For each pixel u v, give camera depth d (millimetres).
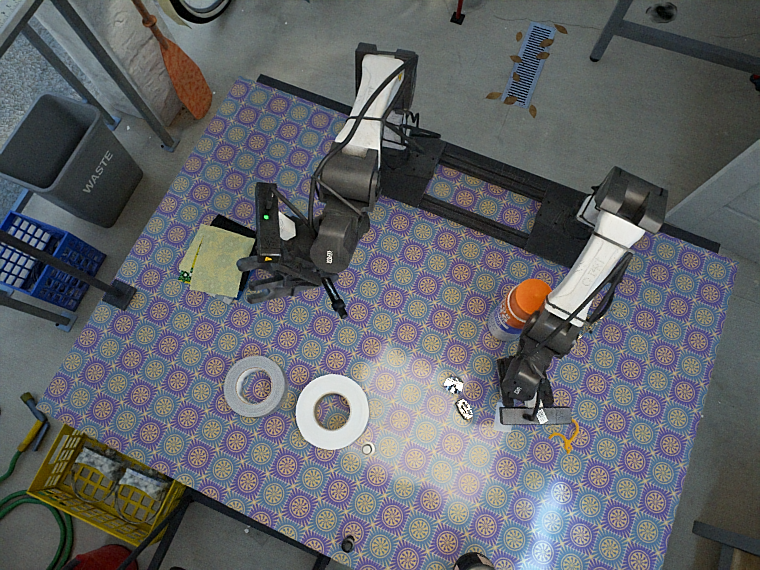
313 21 2431
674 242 1187
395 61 747
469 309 1148
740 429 1853
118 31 1801
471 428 1073
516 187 1205
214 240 1190
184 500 1727
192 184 1253
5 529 1794
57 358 1972
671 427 1066
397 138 1010
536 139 2221
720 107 2255
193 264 1180
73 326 2009
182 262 1189
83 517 1666
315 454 1063
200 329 1145
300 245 753
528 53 2354
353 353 1124
